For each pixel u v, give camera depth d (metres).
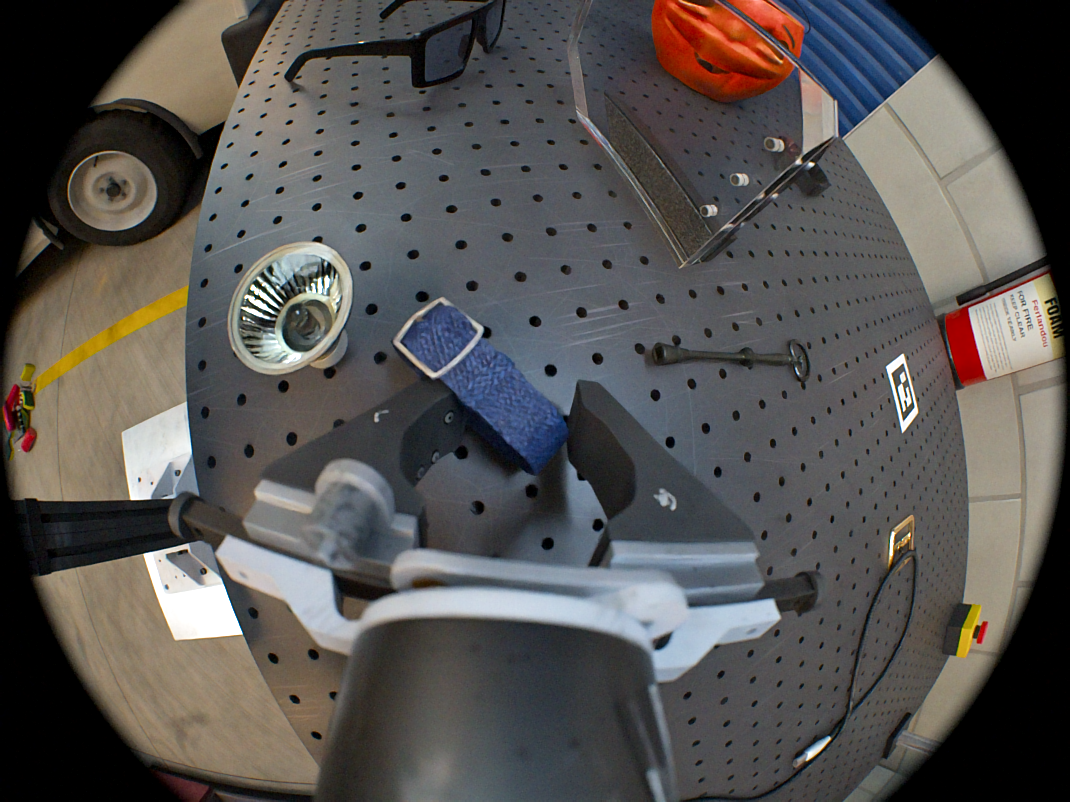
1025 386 0.238
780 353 0.200
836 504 0.200
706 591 0.069
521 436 0.122
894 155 0.398
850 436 0.216
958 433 0.296
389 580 0.066
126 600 0.568
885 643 0.199
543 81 0.219
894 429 0.236
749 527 0.083
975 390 0.370
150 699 0.481
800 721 0.165
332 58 0.189
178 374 0.779
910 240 0.452
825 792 0.151
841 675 0.179
